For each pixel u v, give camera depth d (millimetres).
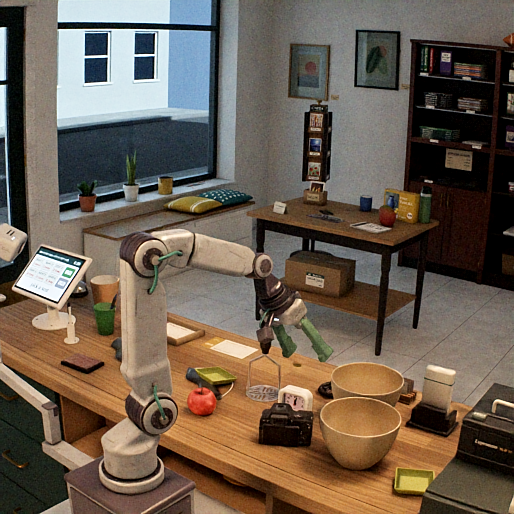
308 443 1605
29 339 2132
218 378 1918
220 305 5062
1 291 4781
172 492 1232
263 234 4618
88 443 2041
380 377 1774
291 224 4387
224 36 6398
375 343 4283
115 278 2407
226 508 1525
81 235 5312
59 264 2230
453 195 5639
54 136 4893
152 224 5439
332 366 2032
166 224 5449
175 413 1251
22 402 2086
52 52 4694
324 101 6559
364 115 6343
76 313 2362
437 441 1628
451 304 5194
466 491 1251
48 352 2049
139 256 1130
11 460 2171
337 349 4376
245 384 1909
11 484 2299
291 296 1346
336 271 4538
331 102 6517
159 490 1236
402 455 1570
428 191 4374
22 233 1455
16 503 2318
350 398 1597
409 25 5848
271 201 7205
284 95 6811
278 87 6830
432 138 5640
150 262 1141
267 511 1566
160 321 1197
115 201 5744
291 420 1591
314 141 5879
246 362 2044
